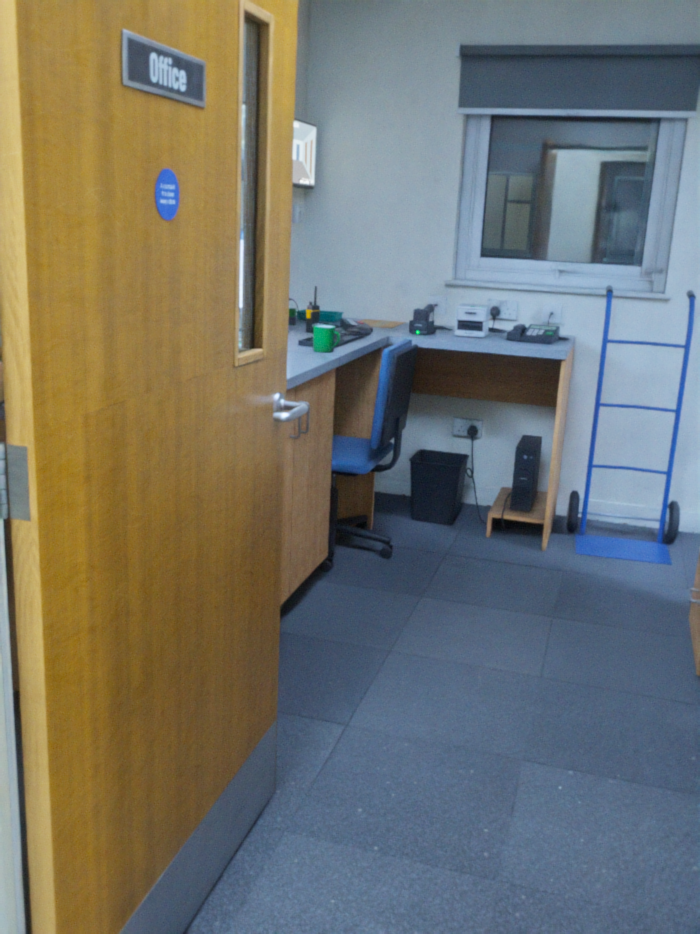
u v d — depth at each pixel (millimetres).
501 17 4196
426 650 3122
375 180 4531
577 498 4313
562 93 4184
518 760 2508
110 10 1221
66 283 1198
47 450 1201
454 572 3828
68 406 1236
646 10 4025
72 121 1169
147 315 1412
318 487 3426
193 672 1739
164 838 1701
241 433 1827
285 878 2020
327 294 4737
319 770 2419
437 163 4428
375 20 4354
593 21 4094
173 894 1768
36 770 1304
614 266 4388
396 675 2942
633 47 4024
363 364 4125
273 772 2279
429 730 2634
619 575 3883
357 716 2689
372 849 2126
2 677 1253
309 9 4418
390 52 4369
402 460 4835
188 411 1587
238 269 1712
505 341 4083
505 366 4535
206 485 1695
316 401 3281
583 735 2646
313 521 3416
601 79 4125
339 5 4384
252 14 1644
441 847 2145
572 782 2420
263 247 1828
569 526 4327
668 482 4188
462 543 4177
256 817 2193
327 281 4720
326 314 4477
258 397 1892
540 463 4631
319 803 2283
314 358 3338
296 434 3114
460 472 4356
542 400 4523
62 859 1359
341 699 2779
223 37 1548
